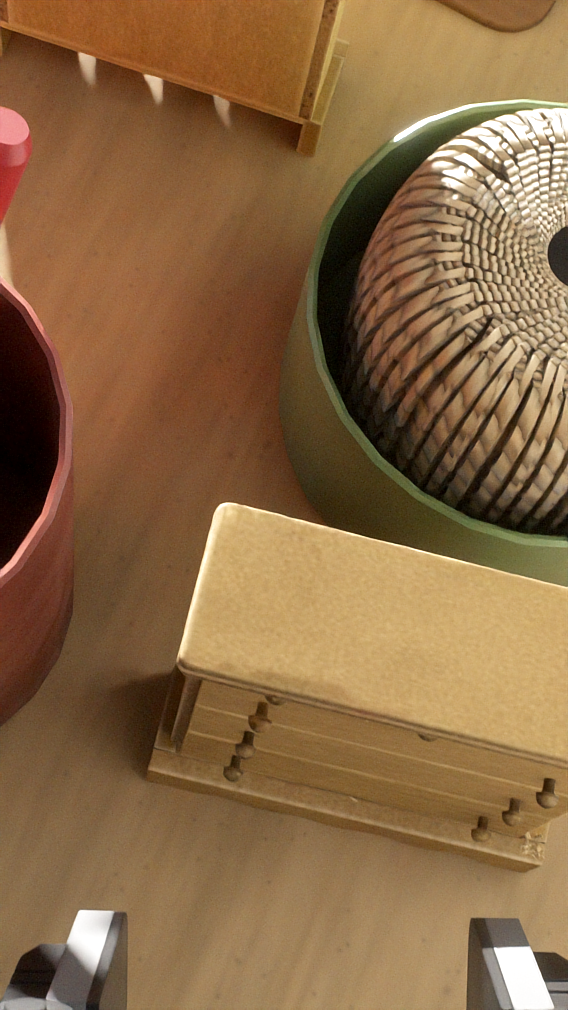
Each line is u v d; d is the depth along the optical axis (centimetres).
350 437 32.0
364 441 31.7
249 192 38.8
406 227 30.9
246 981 33.3
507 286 30.3
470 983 24.1
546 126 31.6
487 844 33.3
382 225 32.3
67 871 33.6
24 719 34.4
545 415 30.0
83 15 36.5
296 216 38.7
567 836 35.1
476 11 40.7
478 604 24.2
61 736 34.4
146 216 38.2
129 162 38.6
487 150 31.2
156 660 35.1
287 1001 33.3
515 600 24.3
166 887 33.7
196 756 32.9
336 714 26.8
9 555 35.0
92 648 35.0
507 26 40.7
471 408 30.6
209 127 39.2
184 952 33.4
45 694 34.6
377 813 33.2
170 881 33.8
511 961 22.4
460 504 34.0
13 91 38.8
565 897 34.7
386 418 33.0
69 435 26.3
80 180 38.3
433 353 30.5
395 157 34.4
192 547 36.0
